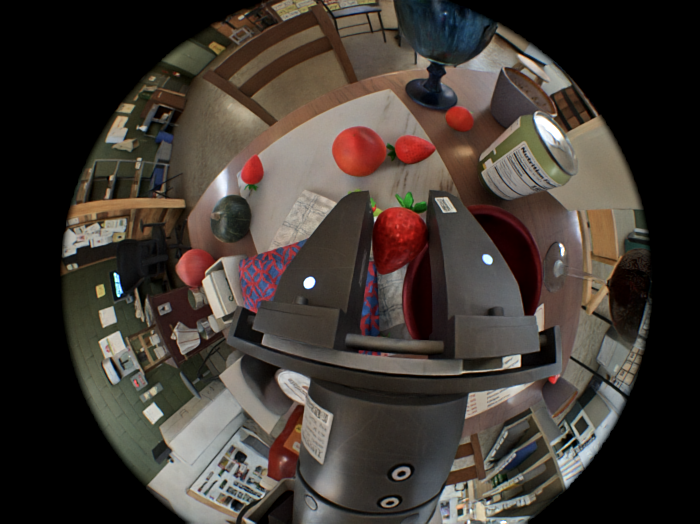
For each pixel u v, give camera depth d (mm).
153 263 779
